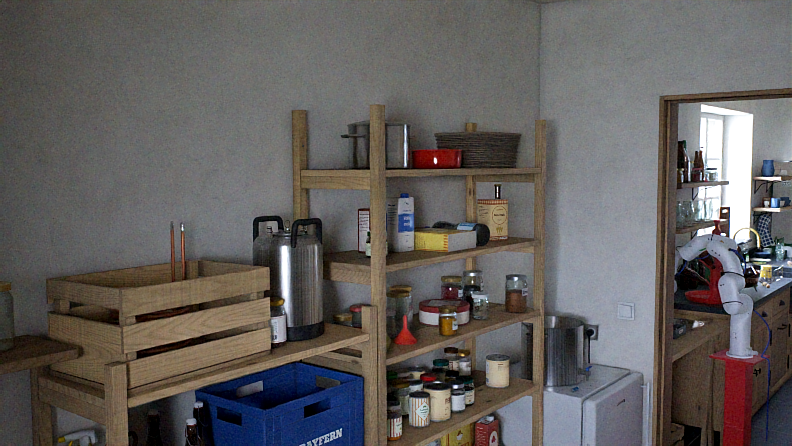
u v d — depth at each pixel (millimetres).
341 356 2479
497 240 3131
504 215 3141
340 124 2745
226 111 2339
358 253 2709
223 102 2329
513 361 3822
